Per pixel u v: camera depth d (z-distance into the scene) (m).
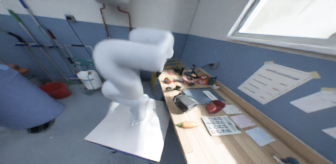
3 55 1.259
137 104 0.403
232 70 0.772
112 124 0.554
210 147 0.420
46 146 0.882
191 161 0.367
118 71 0.230
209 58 1.030
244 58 0.679
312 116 0.413
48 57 1.328
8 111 0.794
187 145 0.417
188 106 0.510
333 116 0.368
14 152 0.819
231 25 0.767
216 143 0.439
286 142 0.480
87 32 1.222
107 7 1.069
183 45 1.605
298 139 0.450
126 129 0.537
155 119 0.618
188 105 0.517
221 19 0.860
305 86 0.429
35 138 0.928
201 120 0.545
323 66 0.384
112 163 0.829
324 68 0.382
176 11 1.212
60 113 1.194
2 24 1.029
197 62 1.254
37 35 1.156
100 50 0.204
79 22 1.129
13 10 0.964
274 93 0.530
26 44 1.180
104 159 0.847
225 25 0.822
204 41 1.101
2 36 1.107
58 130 1.016
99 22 1.163
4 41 1.146
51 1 0.961
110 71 0.217
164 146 0.996
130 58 0.206
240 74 0.710
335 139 0.365
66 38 1.233
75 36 1.233
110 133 0.508
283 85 0.495
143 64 0.210
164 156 0.918
